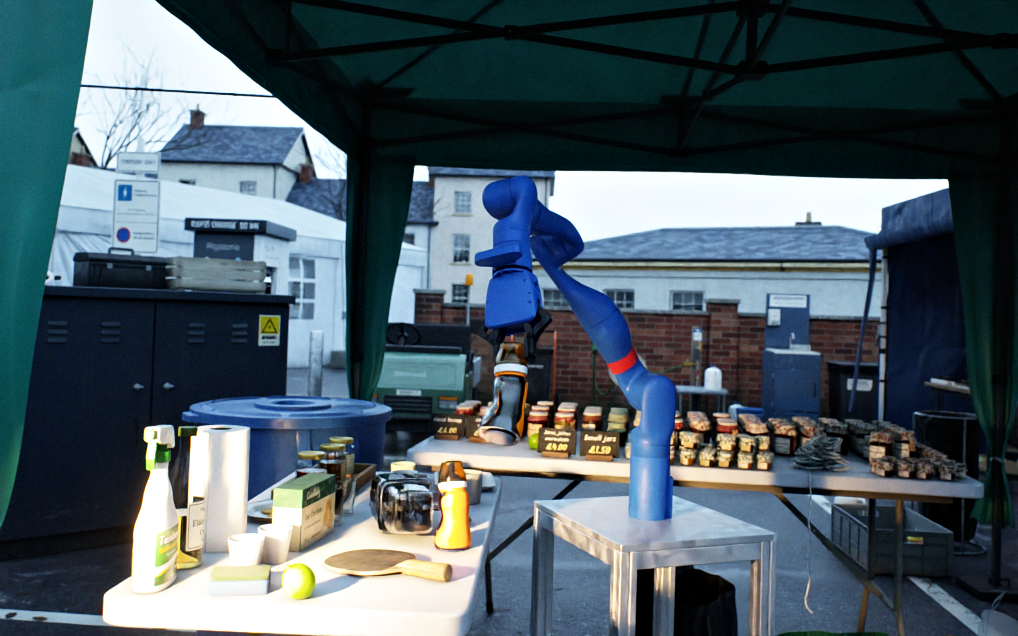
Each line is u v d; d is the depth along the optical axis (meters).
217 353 4.849
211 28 2.435
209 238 8.197
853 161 4.324
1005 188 4.250
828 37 3.789
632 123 4.384
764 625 1.983
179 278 4.843
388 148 4.438
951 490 2.808
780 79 4.074
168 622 1.462
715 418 3.555
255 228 8.104
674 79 4.132
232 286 5.027
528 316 1.607
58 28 1.358
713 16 3.662
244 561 1.599
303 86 3.416
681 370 11.055
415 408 7.472
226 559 1.710
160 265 4.883
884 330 7.991
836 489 2.860
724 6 2.834
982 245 4.305
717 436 3.069
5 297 1.351
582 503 2.243
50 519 4.316
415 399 7.474
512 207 1.734
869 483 2.844
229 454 1.763
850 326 10.976
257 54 2.861
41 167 1.355
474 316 11.183
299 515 1.775
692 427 3.285
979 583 4.234
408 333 8.449
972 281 4.304
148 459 1.500
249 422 2.907
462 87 4.312
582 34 3.833
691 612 2.585
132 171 8.583
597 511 2.158
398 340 8.452
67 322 4.357
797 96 4.233
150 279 4.807
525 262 1.661
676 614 2.607
